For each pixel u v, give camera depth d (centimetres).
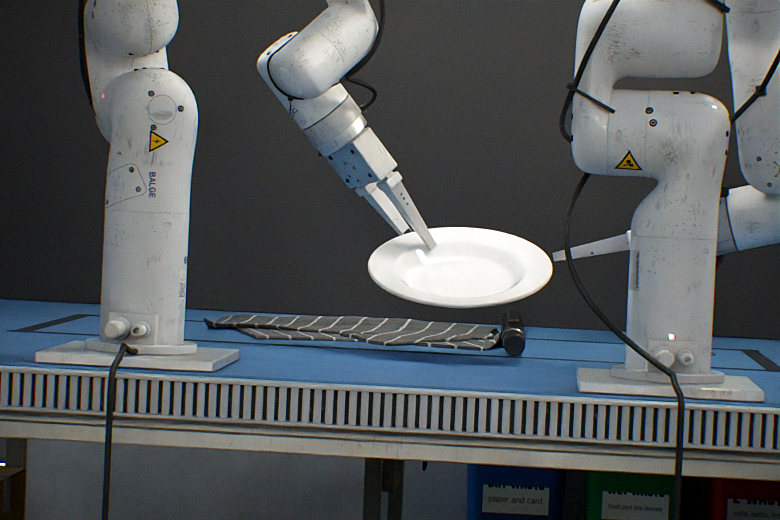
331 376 237.6
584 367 268.2
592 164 239.1
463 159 348.7
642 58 237.0
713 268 238.6
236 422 230.1
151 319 239.7
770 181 251.7
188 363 234.7
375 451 233.2
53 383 231.6
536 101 347.7
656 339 236.4
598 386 231.6
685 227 235.8
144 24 239.8
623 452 232.4
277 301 351.3
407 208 275.4
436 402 228.7
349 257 350.3
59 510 527.8
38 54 353.4
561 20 347.2
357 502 522.2
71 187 353.4
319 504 522.9
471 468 493.4
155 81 239.4
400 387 231.5
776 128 249.5
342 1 266.7
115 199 241.2
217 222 351.8
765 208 258.1
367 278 350.2
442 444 232.9
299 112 271.8
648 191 346.7
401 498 412.5
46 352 236.0
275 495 523.7
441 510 520.6
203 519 525.1
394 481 360.1
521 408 228.1
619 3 237.3
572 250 265.3
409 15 349.0
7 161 354.1
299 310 351.1
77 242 353.5
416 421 229.1
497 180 348.4
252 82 351.0
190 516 525.4
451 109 348.7
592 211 347.4
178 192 241.7
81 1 247.5
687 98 237.4
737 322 346.0
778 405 229.1
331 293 350.6
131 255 240.2
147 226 240.1
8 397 232.3
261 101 350.9
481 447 232.5
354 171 276.1
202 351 247.9
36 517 528.3
